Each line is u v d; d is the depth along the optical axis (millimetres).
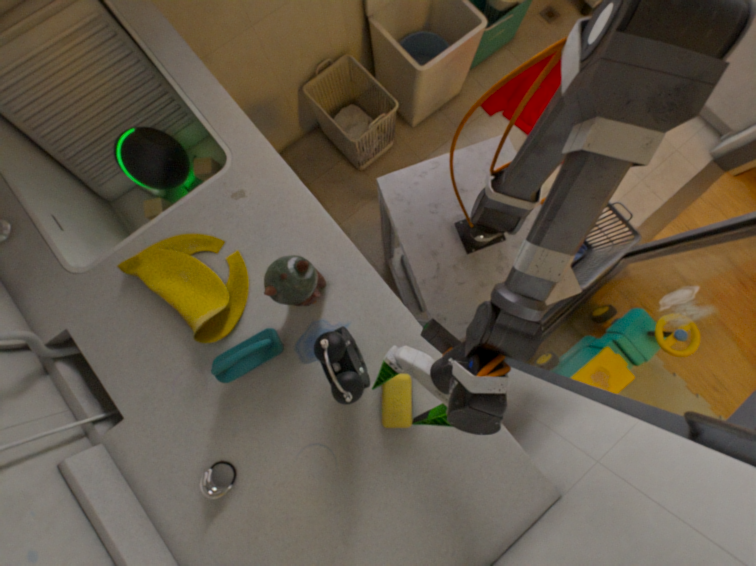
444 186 621
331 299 545
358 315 540
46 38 661
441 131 1587
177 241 558
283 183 581
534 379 875
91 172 762
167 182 735
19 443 406
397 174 625
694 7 177
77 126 722
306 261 421
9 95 665
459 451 505
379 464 501
